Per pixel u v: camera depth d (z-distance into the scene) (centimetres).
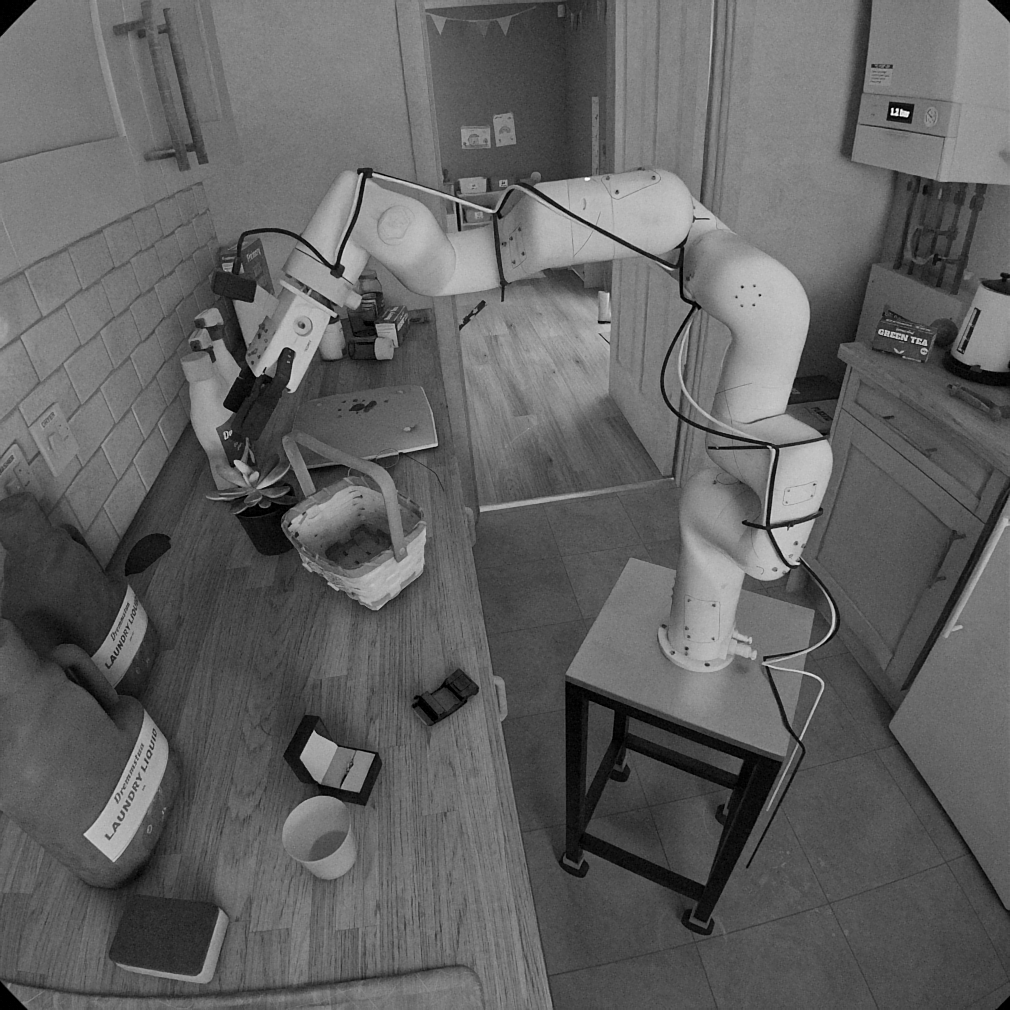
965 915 117.3
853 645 181.0
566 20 526.3
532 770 159.0
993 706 117.9
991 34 119.9
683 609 87.0
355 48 149.2
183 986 46.7
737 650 89.2
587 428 308.6
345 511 91.6
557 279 533.1
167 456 123.9
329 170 166.3
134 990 46.0
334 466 117.0
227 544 98.8
